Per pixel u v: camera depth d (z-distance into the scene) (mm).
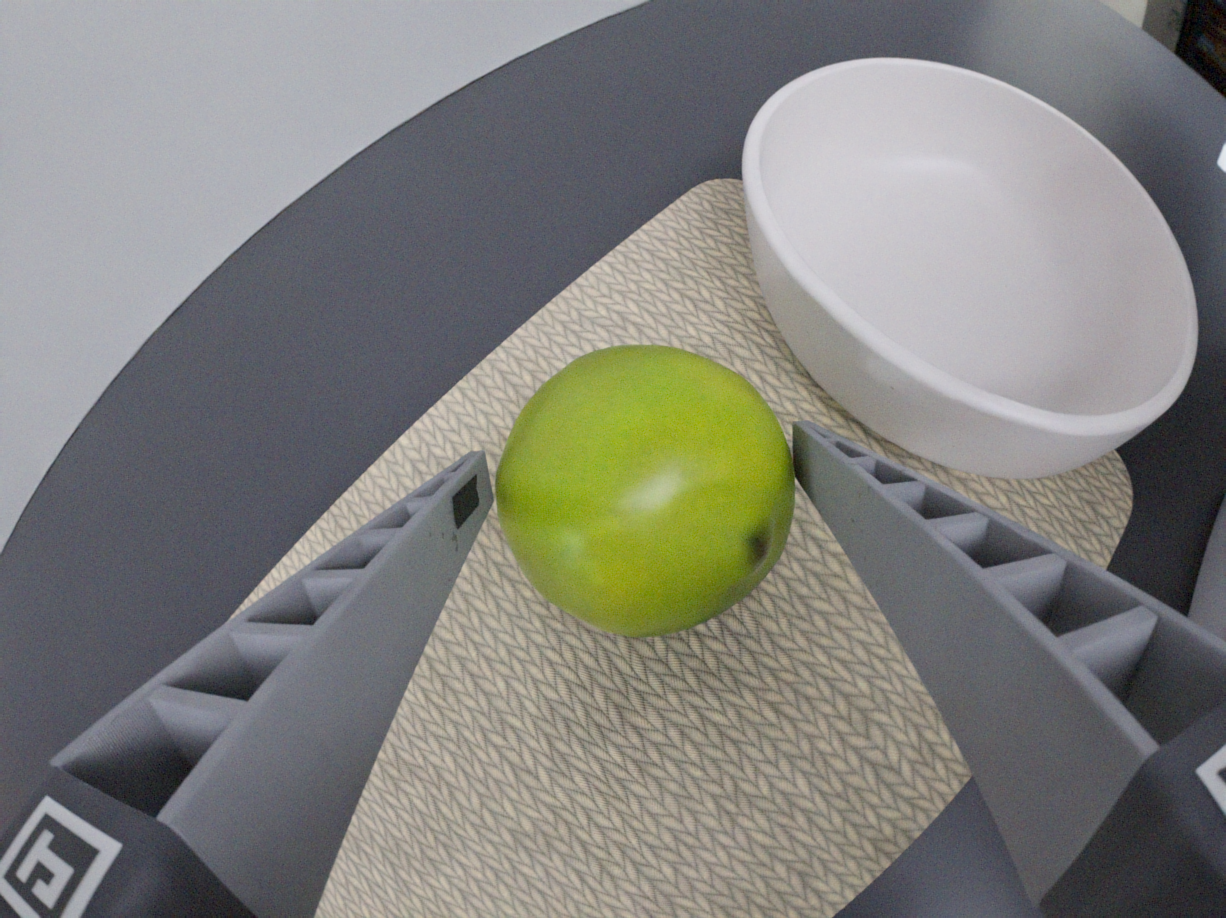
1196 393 139
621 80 266
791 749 135
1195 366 143
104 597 208
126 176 198
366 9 220
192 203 241
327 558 75
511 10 269
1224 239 157
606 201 227
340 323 232
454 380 205
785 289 133
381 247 247
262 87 220
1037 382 148
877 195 187
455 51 274
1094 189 137
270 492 205
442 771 149
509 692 156
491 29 274
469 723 154
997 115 154
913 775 124
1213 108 196
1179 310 103
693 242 205
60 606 216
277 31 199
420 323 220
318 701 51
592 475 103
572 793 141
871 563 81
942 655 57
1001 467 122
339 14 213
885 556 76
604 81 268
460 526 105
